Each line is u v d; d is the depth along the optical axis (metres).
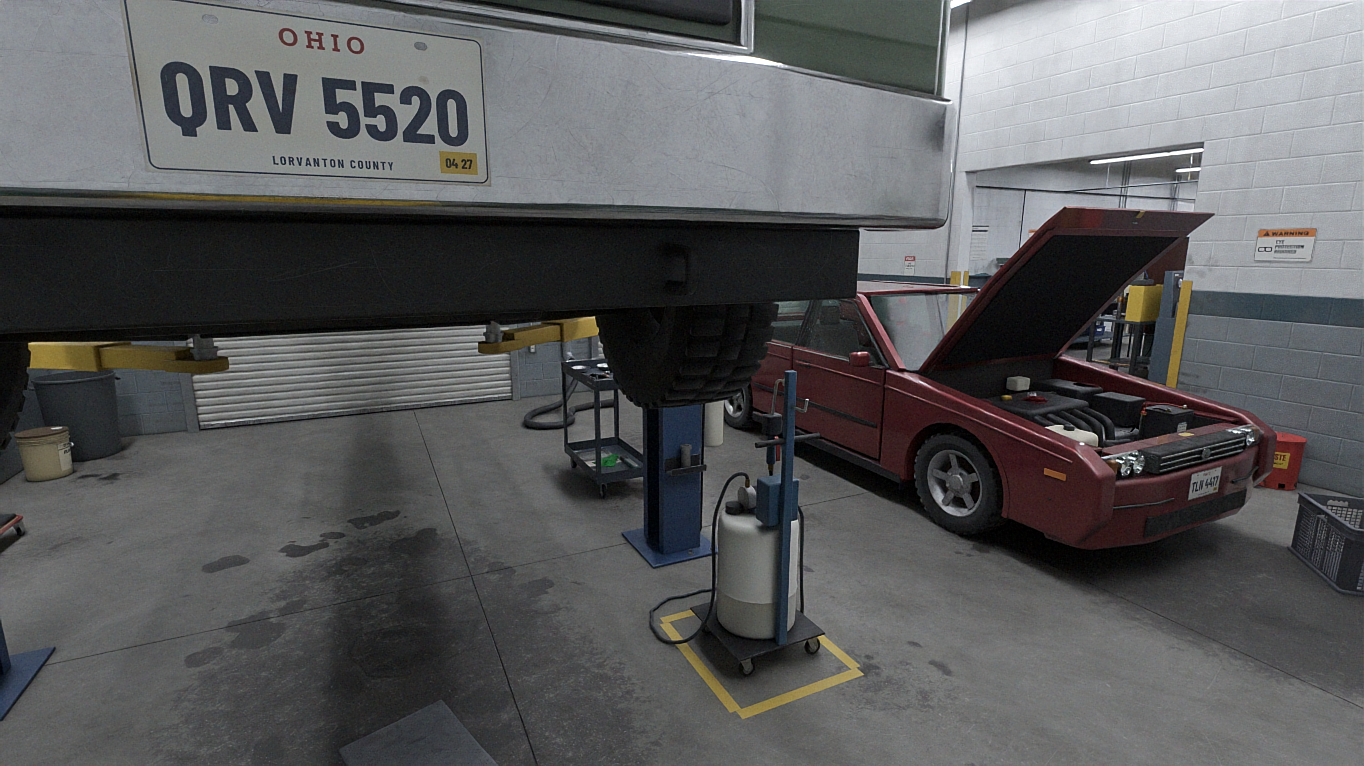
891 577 3.546
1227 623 3.117
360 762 2.259
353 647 2.915
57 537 4.012
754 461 5.471
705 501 4.604
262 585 3.448
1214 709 2.534
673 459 3.673
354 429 6.407
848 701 2.574
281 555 3.784
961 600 3.315
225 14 0.591
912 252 8.279
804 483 4.961
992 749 2.329
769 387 5.772
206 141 0.601
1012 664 2.806
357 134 0.654
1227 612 3.211
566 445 5.213
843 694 2.615
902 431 4.365
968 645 2.939
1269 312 5.072
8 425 1.455
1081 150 6.262
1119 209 3.600
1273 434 3.951
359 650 2.894
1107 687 2.660
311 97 0.631
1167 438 3.666
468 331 7.296
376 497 4.665
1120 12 5.847
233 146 0.611
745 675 2.711
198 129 0.597
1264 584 3.480
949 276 7.792
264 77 0.612
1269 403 5.121
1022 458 3.571
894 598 3.333
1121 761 2.276
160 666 2.780
